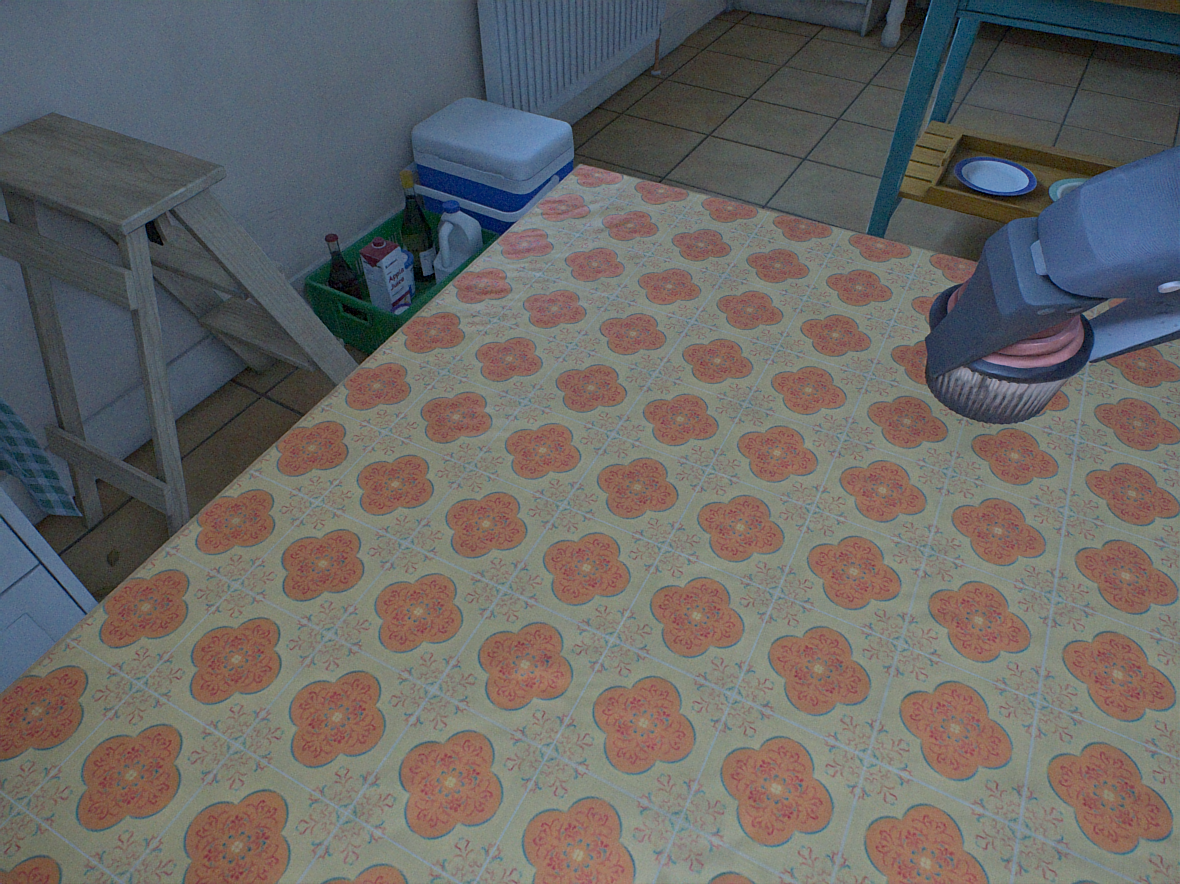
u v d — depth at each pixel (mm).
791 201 2435
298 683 586
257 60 1659
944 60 3170
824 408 780
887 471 723
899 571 648
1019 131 2740
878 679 583
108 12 1376
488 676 588
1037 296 238
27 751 553
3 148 1236
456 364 831
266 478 724
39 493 1079
